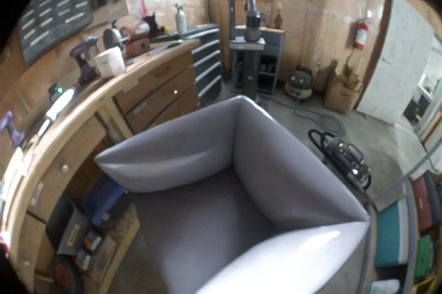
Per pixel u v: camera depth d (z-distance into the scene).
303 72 1.697
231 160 0.650
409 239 0.343
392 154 1.278
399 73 1.053
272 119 0.523
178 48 0.669
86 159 0.874
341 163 1.041
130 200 0.804
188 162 0.536
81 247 0.527
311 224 0.365
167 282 0.378
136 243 0.815
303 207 0.379
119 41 0.480
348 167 0.988
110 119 0.525
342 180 1.122
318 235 0.306
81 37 0.495
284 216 0.420
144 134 0.488
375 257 0.564
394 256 0.392
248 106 0.586
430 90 1.287
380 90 1.400
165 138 0.500
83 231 0.573
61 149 0.297
